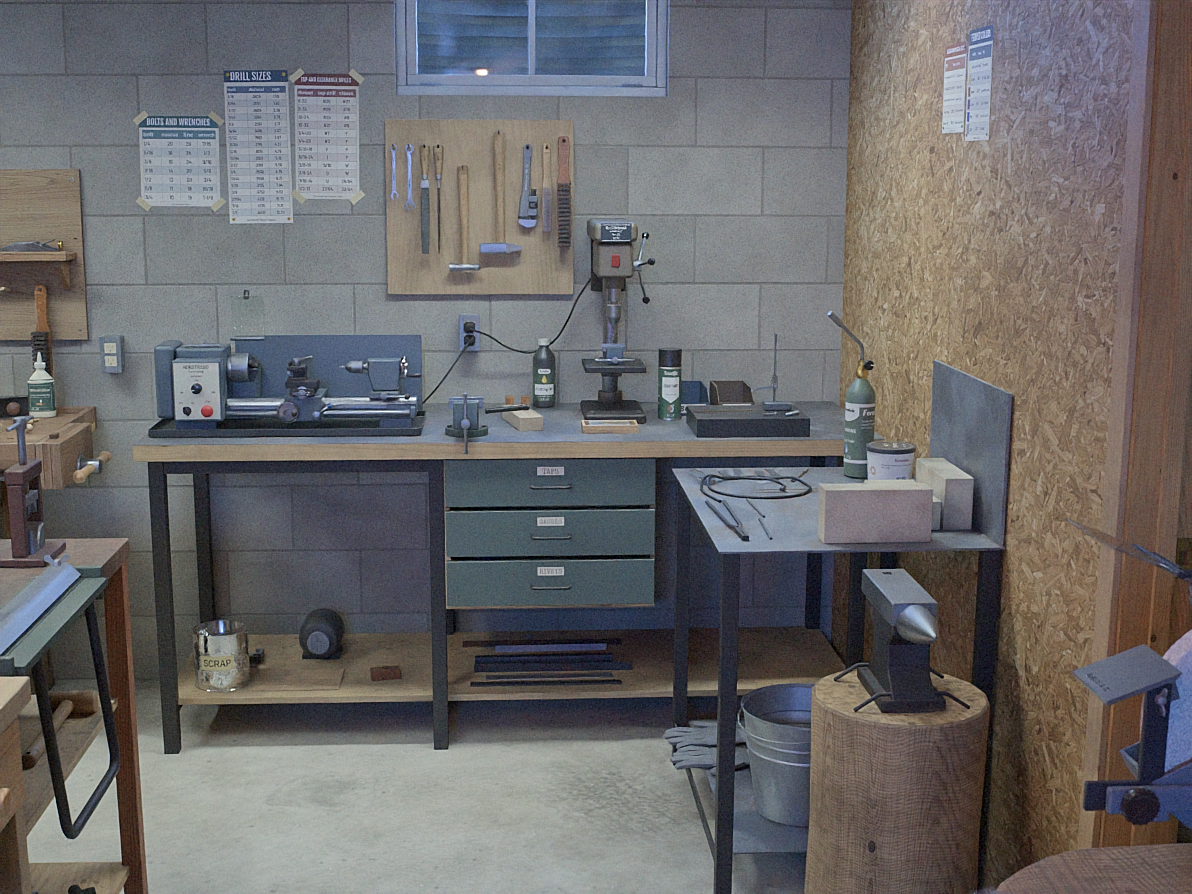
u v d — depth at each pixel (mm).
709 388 4571
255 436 3944
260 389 4176
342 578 4605
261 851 3461
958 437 3364
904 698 2767
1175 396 2427
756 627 4688
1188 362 2417
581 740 4154
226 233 4386
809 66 4409
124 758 2952
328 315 4451
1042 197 2855
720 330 4539
